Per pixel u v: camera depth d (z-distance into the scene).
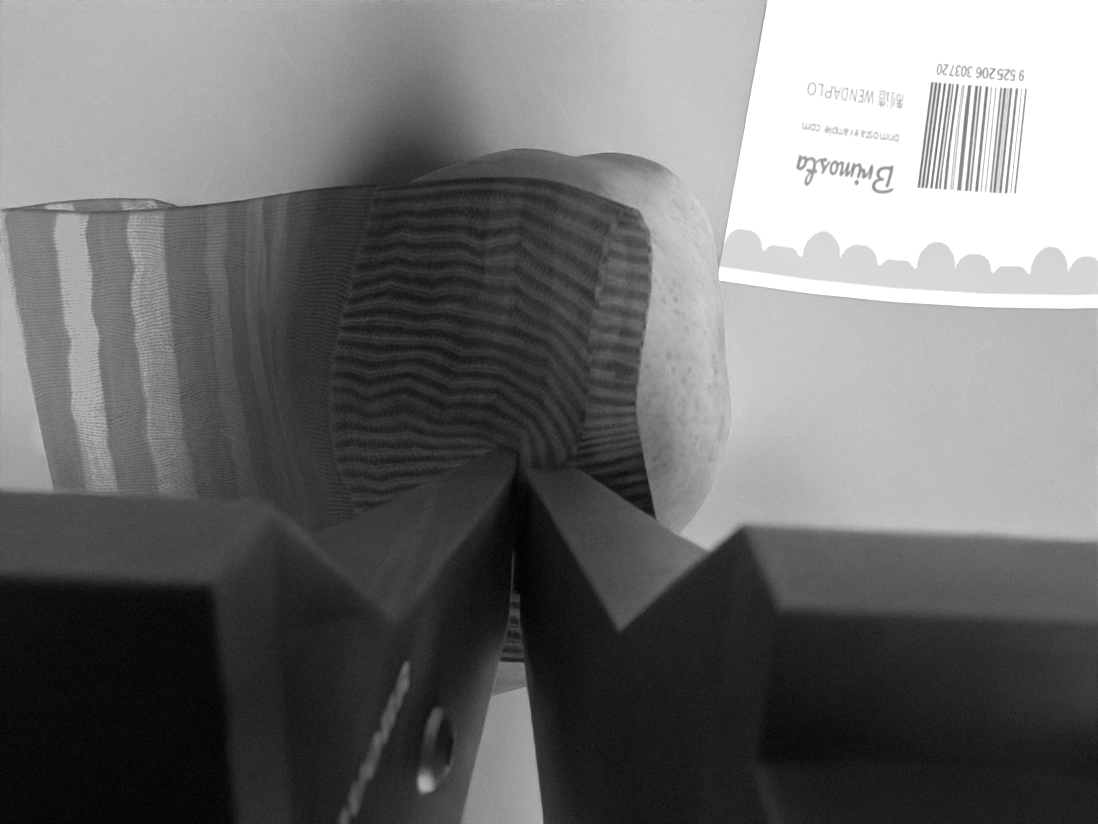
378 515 0.074
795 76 0.186
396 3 0.178
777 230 0.190
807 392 0.196
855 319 0.195
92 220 0.174
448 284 0.115
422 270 0.118
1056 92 0.190
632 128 0.185
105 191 0.180
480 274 0.113
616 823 0.054
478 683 0.083
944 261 0.194
